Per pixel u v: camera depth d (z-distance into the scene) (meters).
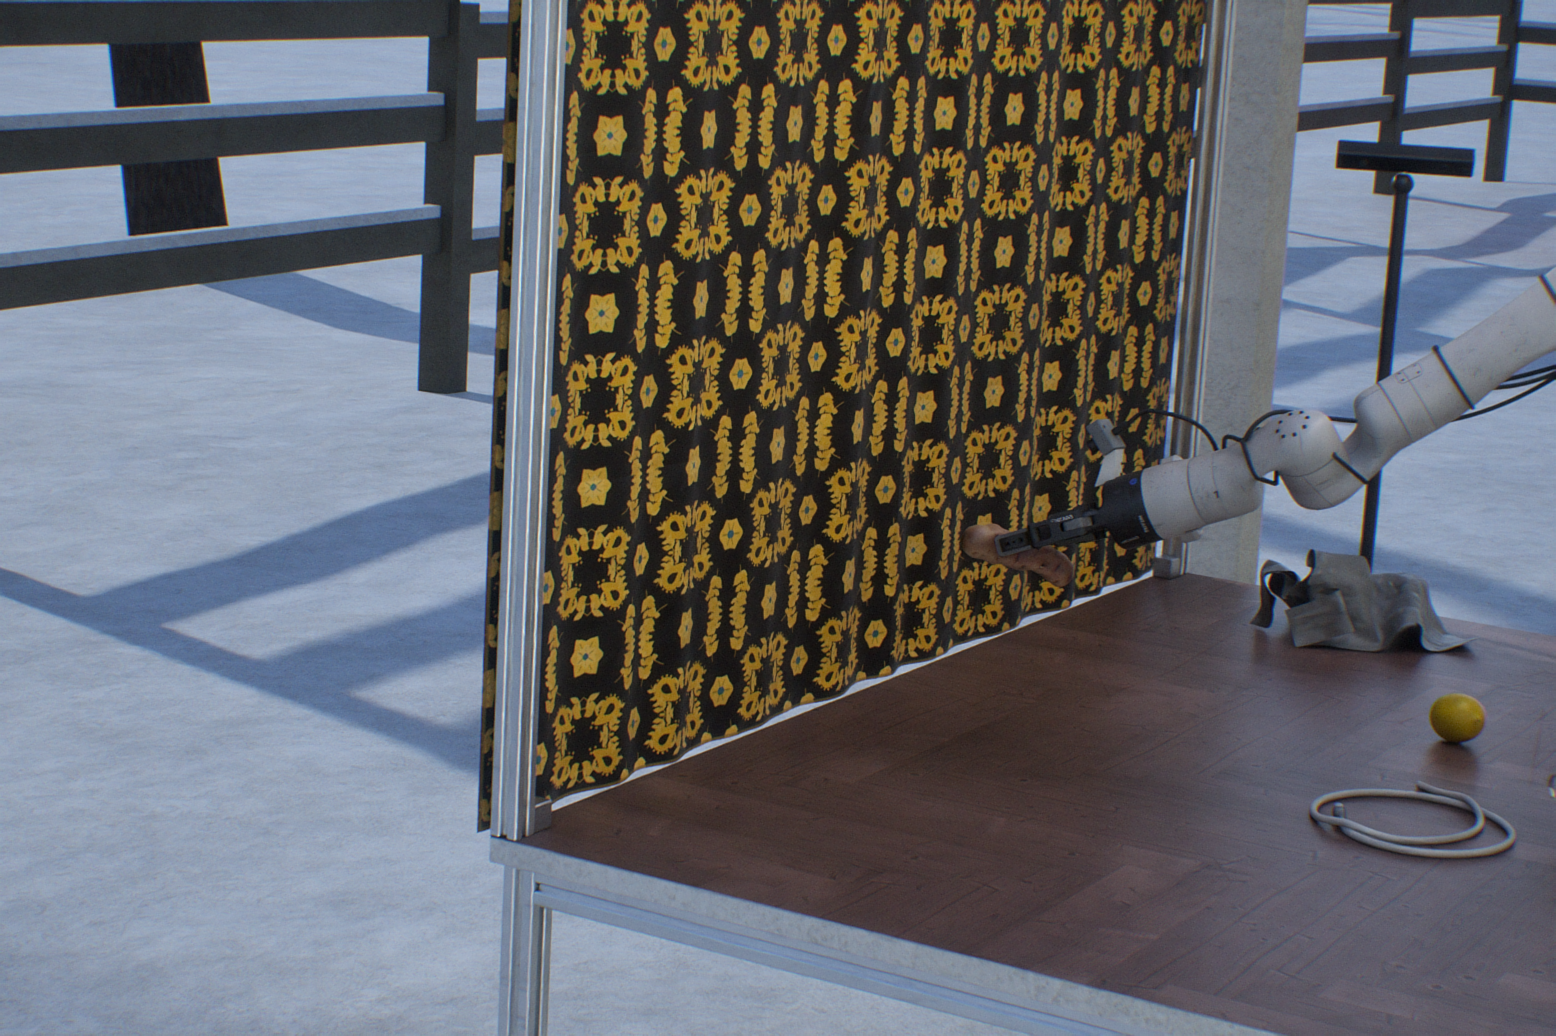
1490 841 2.952
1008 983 2.530
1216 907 2.707
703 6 2.905
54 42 7.656
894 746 3.167
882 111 3.254
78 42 7.735
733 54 2.974
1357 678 3.566
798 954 2.657
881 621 3.428
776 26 3.025
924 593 3.506
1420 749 3.271
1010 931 2.613
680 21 2.879
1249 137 4.146
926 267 3.403
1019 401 3.632
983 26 3.429
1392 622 3.711
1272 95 4.121
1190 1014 2.446
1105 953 2.571
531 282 2.679
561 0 2.642
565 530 2.854
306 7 8.553
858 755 3.126
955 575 3.581
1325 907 2.724
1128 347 3.916
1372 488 3.888
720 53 2.956
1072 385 3.763
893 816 2.923
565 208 2.760
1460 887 2.803
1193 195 3.977
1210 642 3.703
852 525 3.320
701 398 3.020
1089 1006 2.493
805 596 3.278
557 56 2.652
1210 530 4.261
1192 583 4.028
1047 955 2.558
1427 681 3.570
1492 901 2.768
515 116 2.677
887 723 3.254
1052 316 3.710
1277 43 4.107
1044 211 3.621
